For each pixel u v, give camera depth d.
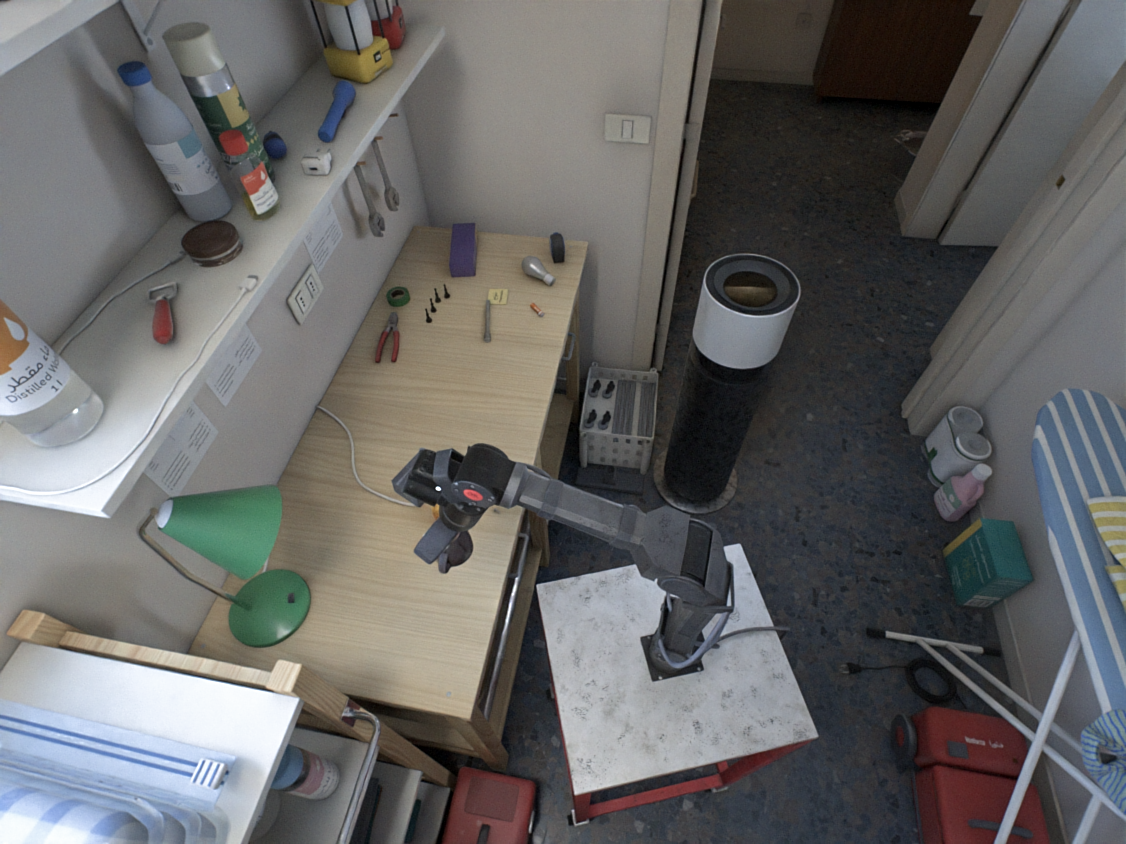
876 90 3.820
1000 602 1.947
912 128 3.765
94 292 0.842
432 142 1.777
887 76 3.746
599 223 1.895
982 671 1.704
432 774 1.424
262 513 0.897
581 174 1.772
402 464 1.354
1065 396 1.398
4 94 0.697
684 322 2.804
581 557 2.126
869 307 2.834
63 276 0.795
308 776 0.891
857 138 3.711
